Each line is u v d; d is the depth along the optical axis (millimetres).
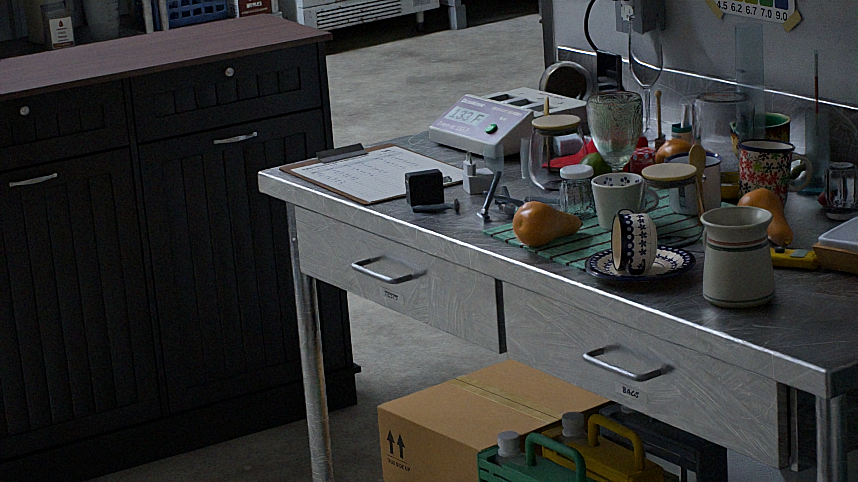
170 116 4424
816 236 2956
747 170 3044
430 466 3595
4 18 8540
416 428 3602
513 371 3802
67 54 4543
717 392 2651
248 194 4574
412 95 7874
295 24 4684
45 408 4436
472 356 5088
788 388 2579
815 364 2474
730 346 2589
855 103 3289
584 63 3809
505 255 2977
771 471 3674
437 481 3589
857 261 2760
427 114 7560
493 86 7920
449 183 3360
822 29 3312
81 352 4449
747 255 2663
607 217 3035
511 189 3310
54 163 4312
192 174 4489
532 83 7920
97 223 4400
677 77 3598
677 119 3624
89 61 4451
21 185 4285
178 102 4434
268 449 4612
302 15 8589
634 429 3420
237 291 4616
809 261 2807
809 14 3329
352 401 4827
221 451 4621
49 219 4342
